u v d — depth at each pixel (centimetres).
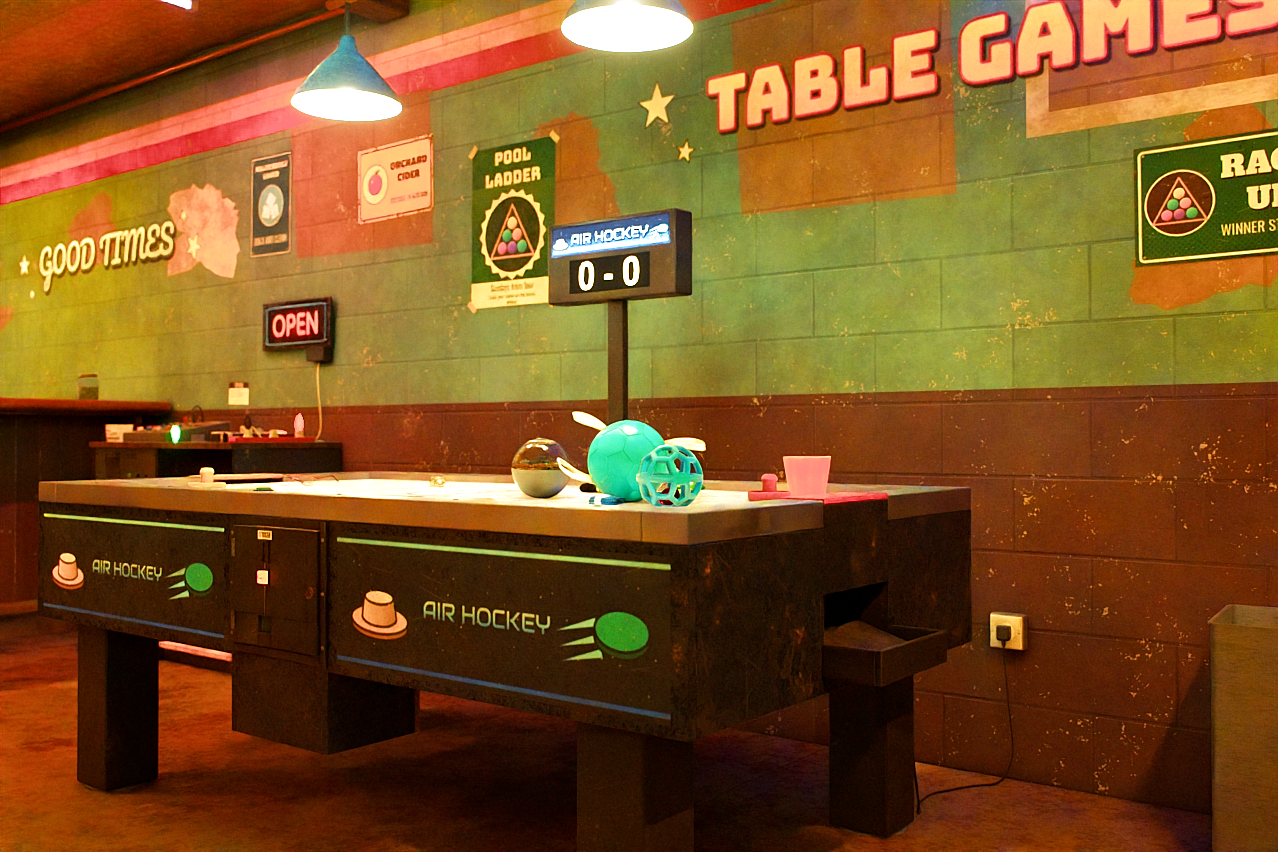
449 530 219.5
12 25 522.9
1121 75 300.7
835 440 349.8
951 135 328.5
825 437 351.9
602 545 196.8
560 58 418.6
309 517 245.4
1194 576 288.9
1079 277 306.7
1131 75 299.2
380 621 231.1
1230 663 244.9
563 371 416.2
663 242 329.2
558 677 202.4
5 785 311.8
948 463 328.1
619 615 194.3
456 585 218.1
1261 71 280.9
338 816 286.0
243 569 257.5
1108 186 302.4
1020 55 316.7
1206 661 287.0
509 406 432.2
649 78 394.0
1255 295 281.3
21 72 590.4
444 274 454.2
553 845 265.6
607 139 404.9
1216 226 286.5
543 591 204.8
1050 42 311.8
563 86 417.6
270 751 345.1
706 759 336.0
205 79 556.4
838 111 350.3
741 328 370.6
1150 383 295.6
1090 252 305.0
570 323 414.4
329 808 292.2
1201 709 287.6
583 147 411.5
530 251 426.4
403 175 469.1
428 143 460.3
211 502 267.5
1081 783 305.0
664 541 188.9
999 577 318.8
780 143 362.5
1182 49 291.8
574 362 413.0
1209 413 287.2
